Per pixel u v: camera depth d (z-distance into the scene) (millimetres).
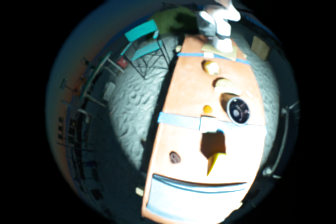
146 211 178
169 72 1199
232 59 368
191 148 297
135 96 1235
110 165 932
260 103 241
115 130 1135
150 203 204
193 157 281
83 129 1818
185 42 575
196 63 441
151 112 1035
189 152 293
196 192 195
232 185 160
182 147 308
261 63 732
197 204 161
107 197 609
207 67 356
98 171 958
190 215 124
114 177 827
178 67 461
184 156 292
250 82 294
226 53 389
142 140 935
